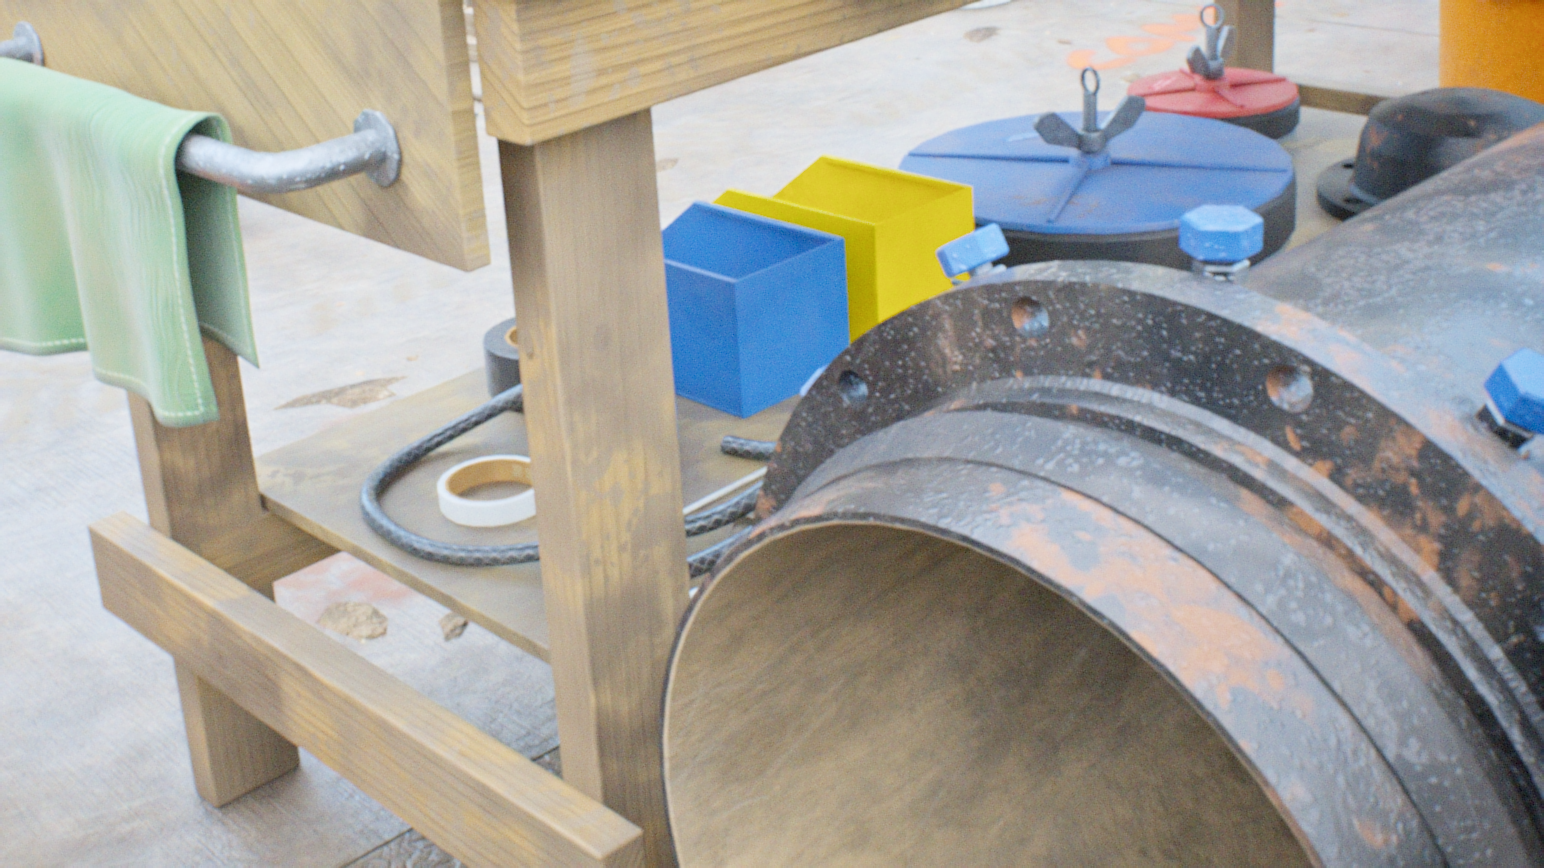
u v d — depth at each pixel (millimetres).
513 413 1788
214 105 1235
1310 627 795
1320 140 2334
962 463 905
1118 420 909
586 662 1188
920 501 870
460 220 1059
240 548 1663
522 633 1418
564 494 1155
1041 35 3992
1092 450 870
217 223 1158
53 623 2037
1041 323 975
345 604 2011
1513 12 2807
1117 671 1300
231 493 1646
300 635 1443
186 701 1683
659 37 1073
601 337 1143
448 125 1042
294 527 1695
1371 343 984
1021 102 3545
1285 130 2323
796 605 1088
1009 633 1244
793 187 2068
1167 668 774
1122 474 855
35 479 2379
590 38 1041
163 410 1185
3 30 1452
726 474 1632
